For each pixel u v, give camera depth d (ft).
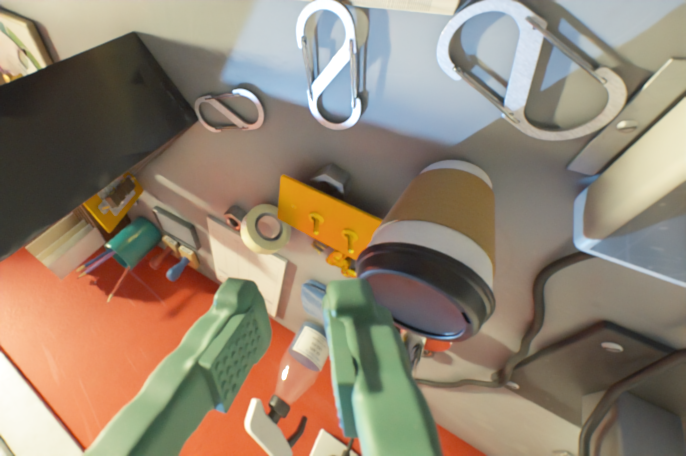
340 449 1.544
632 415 0.731
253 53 0.789
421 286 0.478
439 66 0.573
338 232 0.945
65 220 2.346
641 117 0.459
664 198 0.398
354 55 0.639
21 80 0.792
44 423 1.689
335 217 0.903
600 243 0.475
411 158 0.724
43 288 2.306
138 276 2.321
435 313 0.501
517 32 0.484
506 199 0.659
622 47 0.433
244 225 1.105
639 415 0.730
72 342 2.021
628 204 0.430
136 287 2.260
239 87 0.890
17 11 1.347
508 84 0.532
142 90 0.976
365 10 0.584
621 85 0.445
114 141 0.902
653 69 0.429
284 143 0.931
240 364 0.363
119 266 2.391
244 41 0.781
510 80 0.514
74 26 1.171
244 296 0.386
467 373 1.152
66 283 2.321
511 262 0.749
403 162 0.743
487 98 0.544
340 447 1.549
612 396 0.730
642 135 0.478
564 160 0.556
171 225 1.881
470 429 1.423
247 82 0.861
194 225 1.756
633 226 0.437
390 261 0.495
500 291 0.823
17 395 1.791
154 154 1.364
